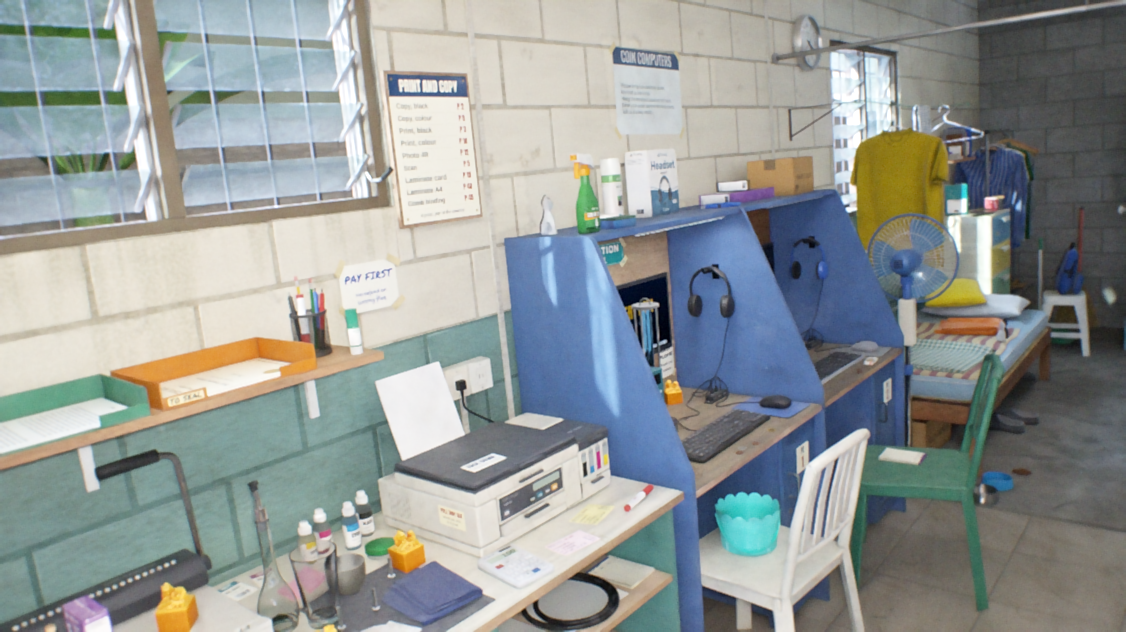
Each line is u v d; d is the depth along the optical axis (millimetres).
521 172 2406
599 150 2684
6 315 1404
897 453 2967
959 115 6012
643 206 2664
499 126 2326
